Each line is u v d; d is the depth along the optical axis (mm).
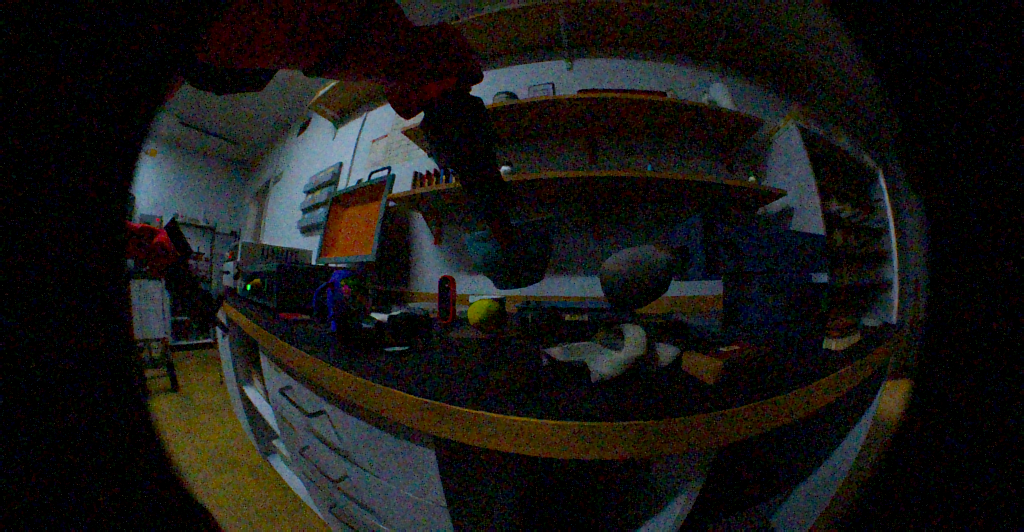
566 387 219
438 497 194
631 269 371
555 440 159
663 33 672
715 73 724
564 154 879
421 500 199
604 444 151
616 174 607
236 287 588
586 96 634
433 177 785
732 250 314
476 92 986
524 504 611
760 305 301
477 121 242
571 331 504
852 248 332
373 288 805
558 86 900
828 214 404
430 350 331
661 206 794
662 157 797
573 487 782
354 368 218
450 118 228
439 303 587
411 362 269
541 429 162
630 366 222
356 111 1202
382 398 195
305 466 271
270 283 417
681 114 624
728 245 316
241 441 433
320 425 243
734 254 321
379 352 291
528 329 389
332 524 268
